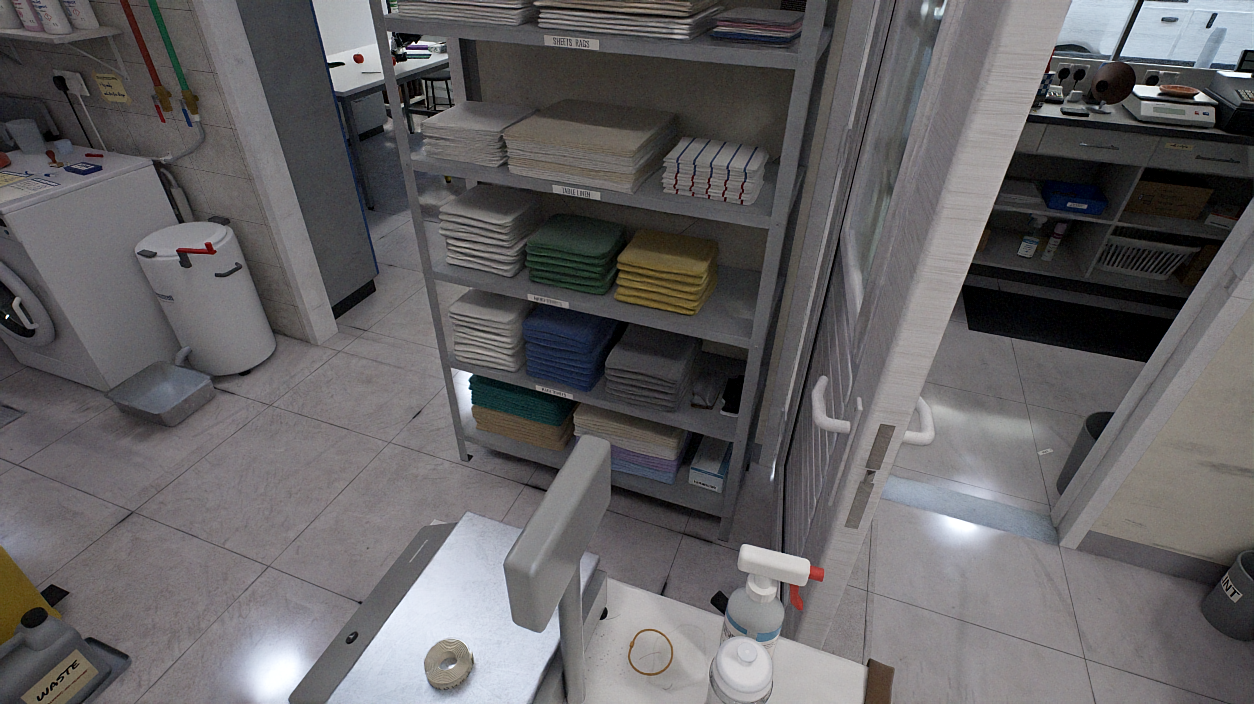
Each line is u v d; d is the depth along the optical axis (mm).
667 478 2076
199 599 1876
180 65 2293
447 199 4391
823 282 1730
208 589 1903
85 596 1877
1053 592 1948
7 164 2418
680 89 1709
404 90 5363
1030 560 2043
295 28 2539
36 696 1514
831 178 1693
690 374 1971
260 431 2466
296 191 2721
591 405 2093
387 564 1986
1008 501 2245
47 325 2386
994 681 1720
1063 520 2102
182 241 2433
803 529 1484
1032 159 3647
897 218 990
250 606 1861
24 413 2522
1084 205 3257
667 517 2158
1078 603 1919
